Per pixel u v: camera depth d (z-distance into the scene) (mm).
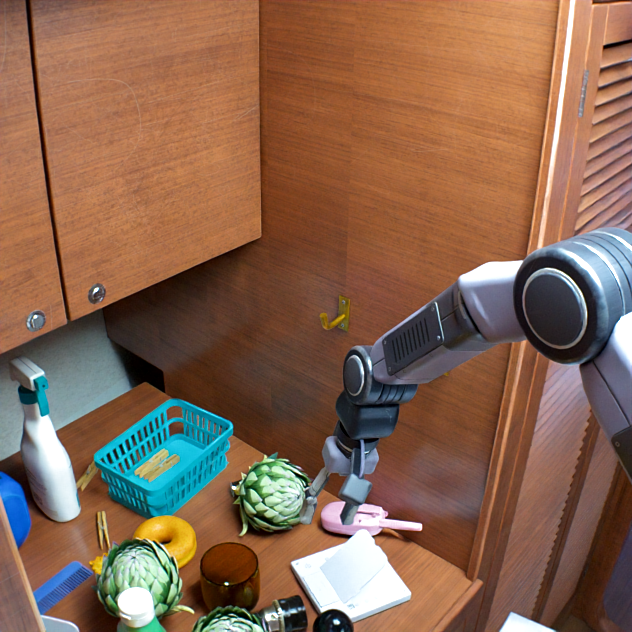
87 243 828
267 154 997
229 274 1148
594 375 478
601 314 453
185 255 956
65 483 1078
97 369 1473
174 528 1064
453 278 874
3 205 727
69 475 1082
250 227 1034
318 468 1188
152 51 802
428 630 960
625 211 998
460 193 823
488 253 829
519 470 994
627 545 2255
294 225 1015
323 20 851
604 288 453
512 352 843
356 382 723
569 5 646
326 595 990
